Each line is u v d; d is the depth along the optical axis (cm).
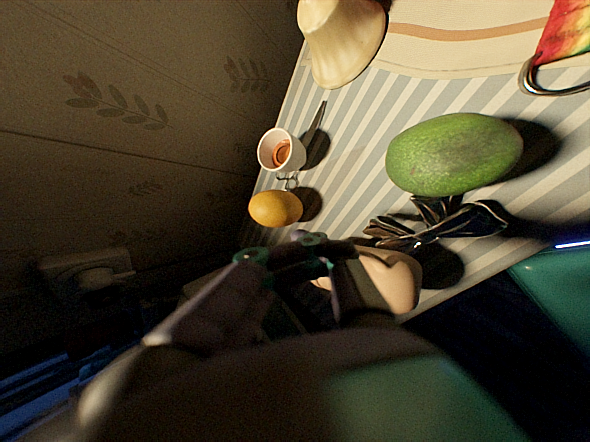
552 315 20.5
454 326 84.9
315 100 18.9
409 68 13.5
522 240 11.8
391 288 10.7
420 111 13.7
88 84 15.1
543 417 71.9
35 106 14.1
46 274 20.6
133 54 15.6
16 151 14.9
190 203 30.1
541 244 11.3
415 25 12.7
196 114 21.9
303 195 22.7
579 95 9.4
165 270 37.4
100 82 15.4
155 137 20.7
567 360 64.9
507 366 75.9
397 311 11.1
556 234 10.9
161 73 17.5
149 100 18.2
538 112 10.3
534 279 20.1
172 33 16.2
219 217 37.4
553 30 9.1
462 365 86.4
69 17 12.6
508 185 11.7
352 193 18.5
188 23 16.5
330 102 18.0
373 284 5.5
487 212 11.0
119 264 25.9
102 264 24.1
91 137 17.3
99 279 22.6
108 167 19.7
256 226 30.7
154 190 24.7
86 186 19.5
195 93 20.4
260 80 24.2
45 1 11.7
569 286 18.5
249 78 23.1
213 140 25.4
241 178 34.0
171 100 19.4
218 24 17.8
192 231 34.9
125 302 35.9
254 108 26.3
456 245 14.0
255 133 29.3
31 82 13.3
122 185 21.7
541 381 70.4
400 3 13.1
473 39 11.3
